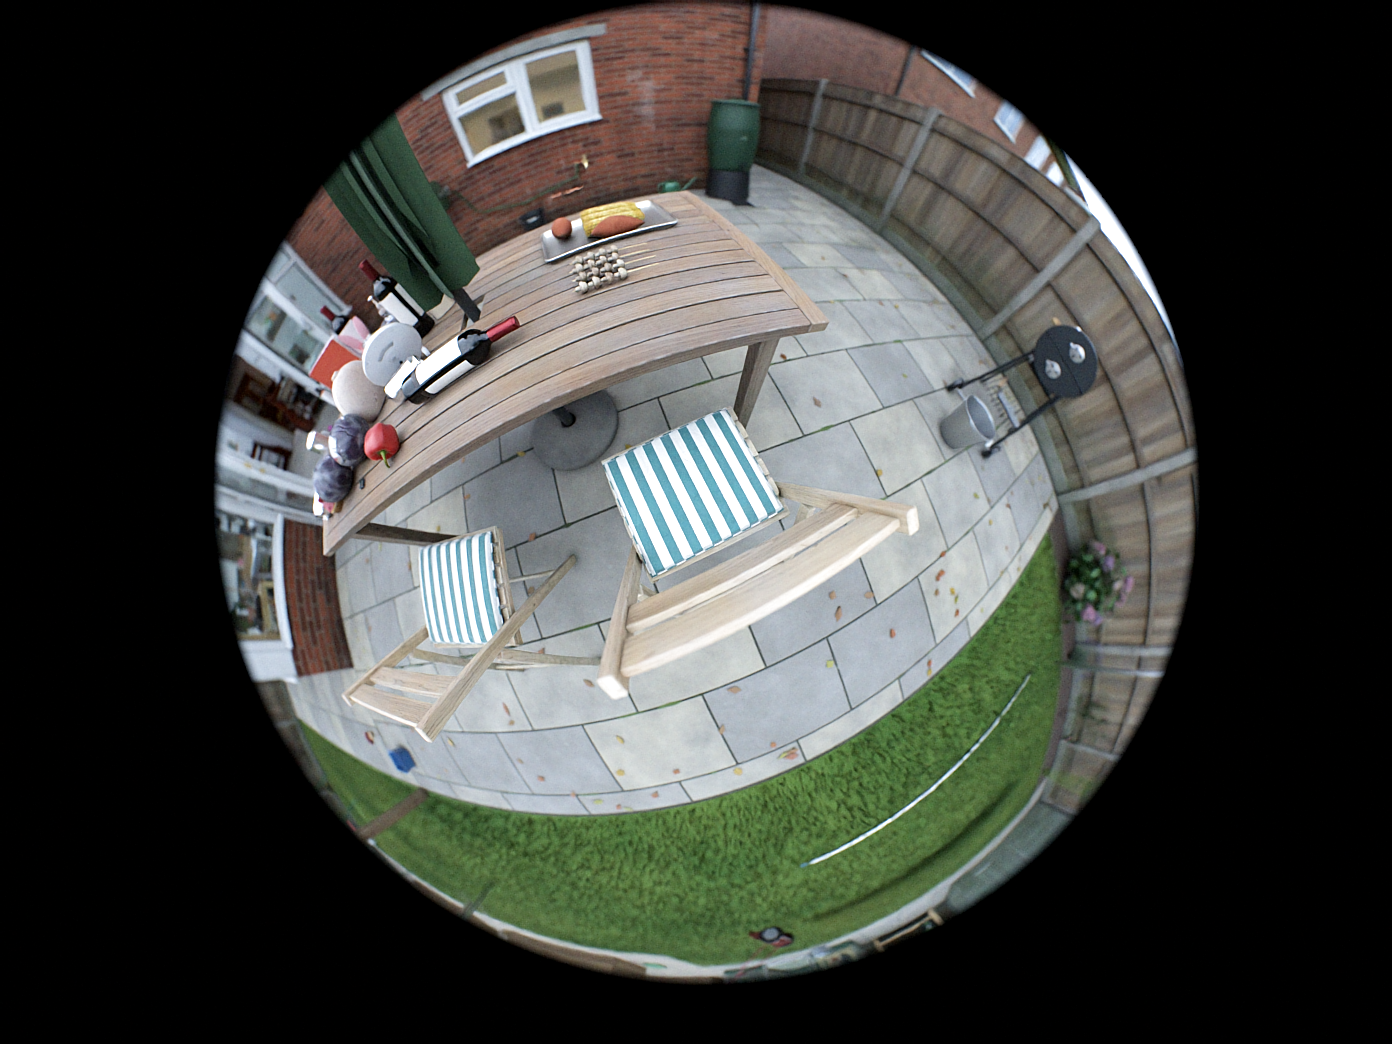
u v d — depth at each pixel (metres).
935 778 0.664
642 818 0.696
